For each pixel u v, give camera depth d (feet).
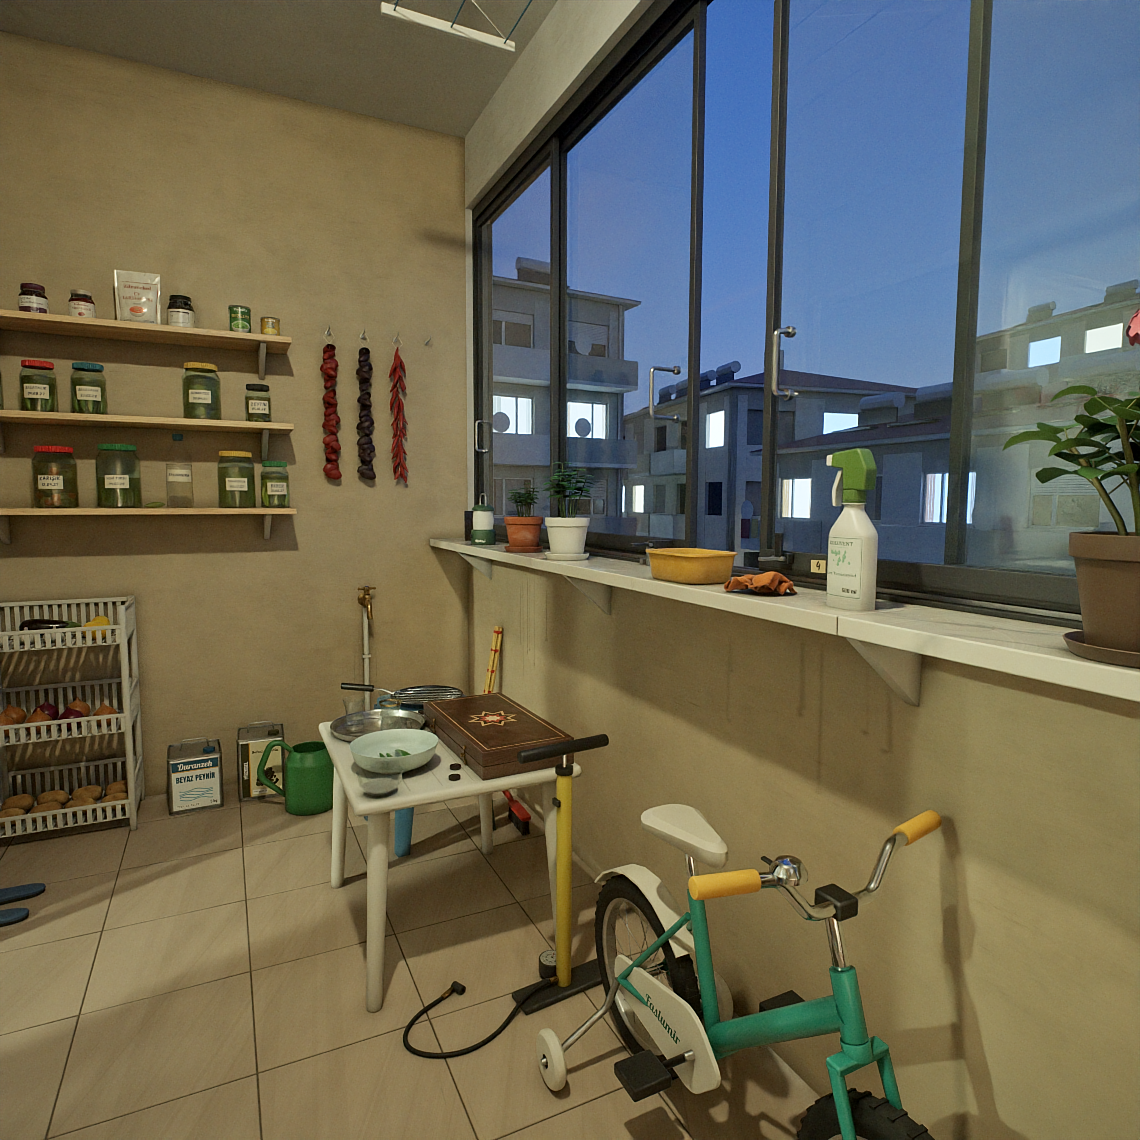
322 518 9.267
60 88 7.701
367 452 9.228
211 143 8.369
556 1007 5.073
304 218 8.877
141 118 8.046
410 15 5.657
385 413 9.509
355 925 6.041
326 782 8.235
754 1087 4.382
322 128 8.881
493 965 5.530
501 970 5.471
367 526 9.528
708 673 5.170
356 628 9.574
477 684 9.974
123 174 8.017
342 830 6.554
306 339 9.004
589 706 6.897
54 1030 4.811
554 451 7.810
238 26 7.384
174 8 7.110
